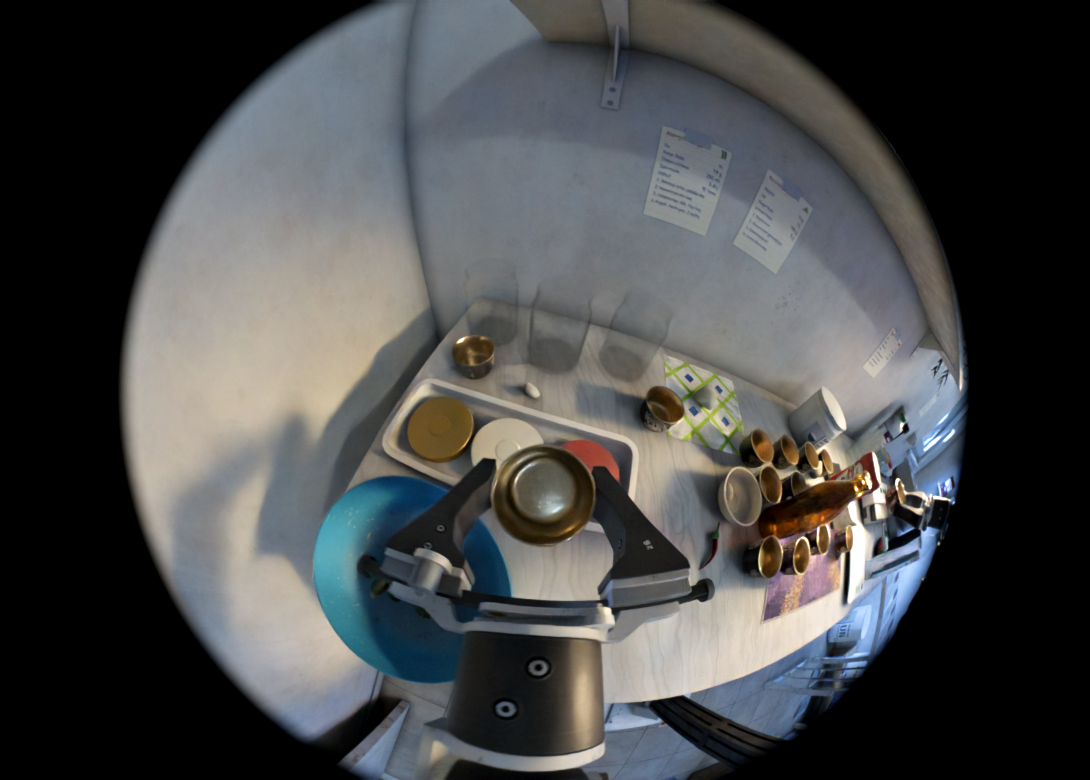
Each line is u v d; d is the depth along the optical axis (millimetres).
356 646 85
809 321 263
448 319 568
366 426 426
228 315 97
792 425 356
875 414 255
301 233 160
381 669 76
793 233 179
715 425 348
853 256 120
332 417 325
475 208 331
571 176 260
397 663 92
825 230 135
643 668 136
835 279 176
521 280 433
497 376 363
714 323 371
